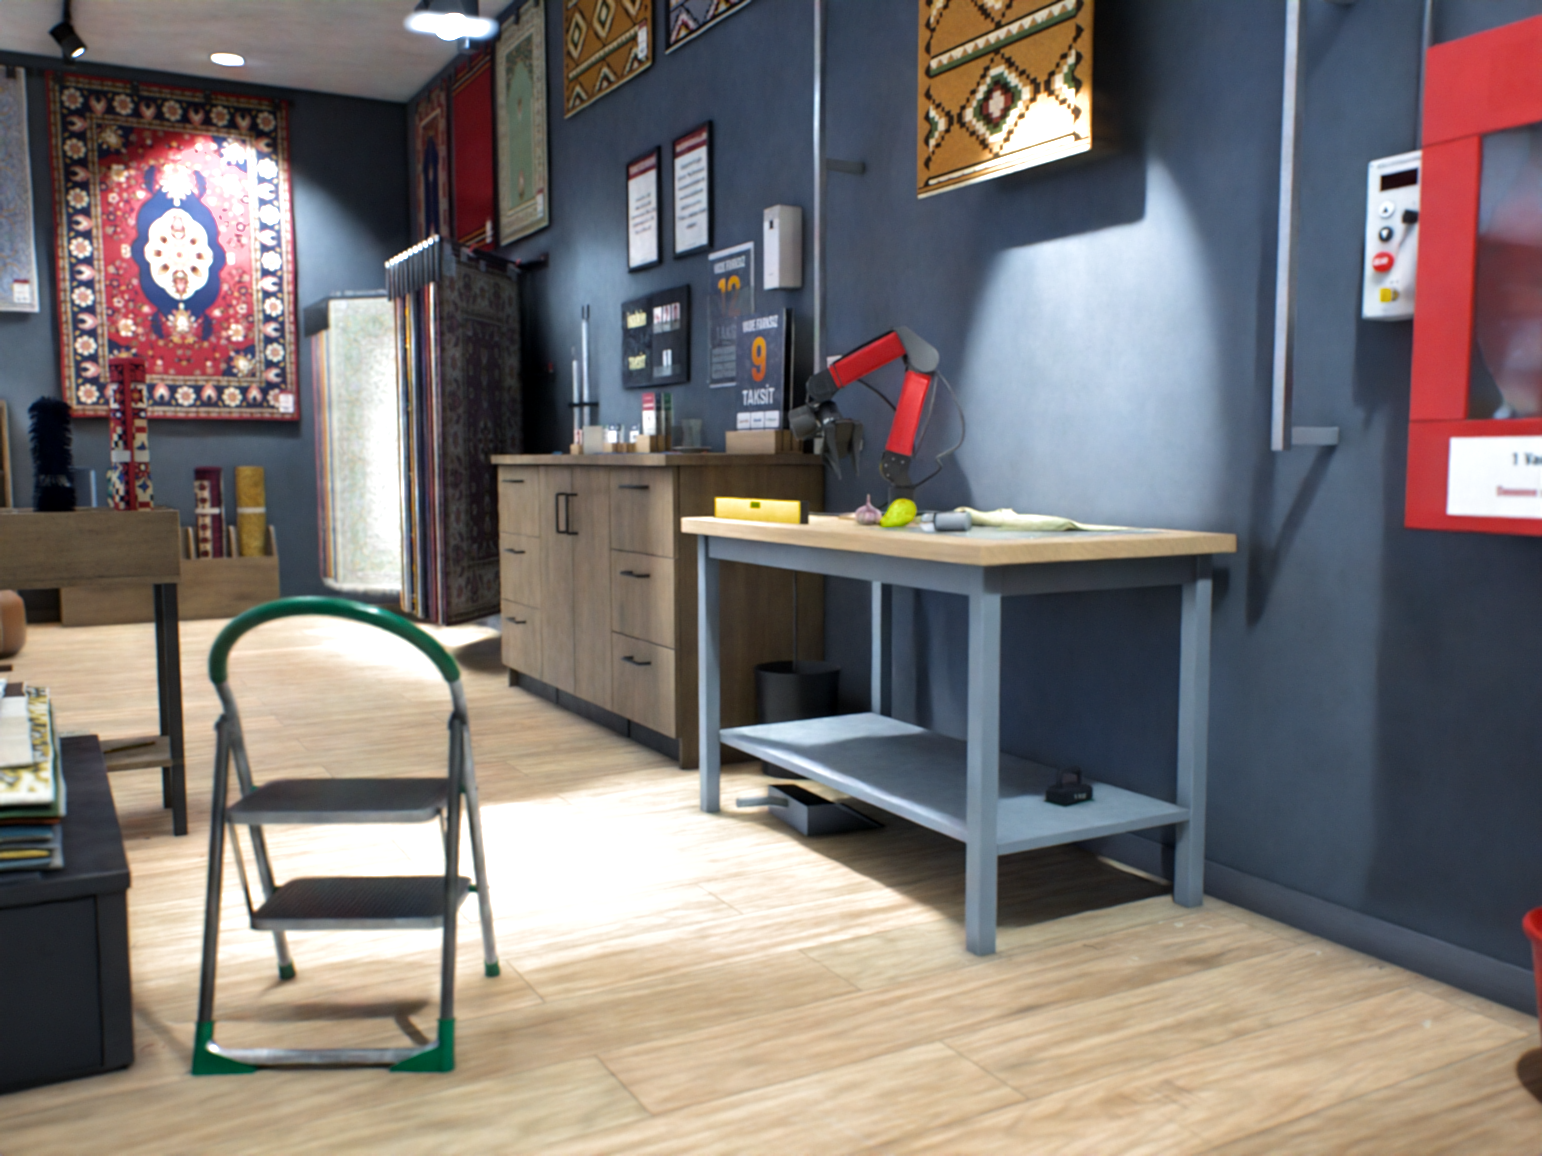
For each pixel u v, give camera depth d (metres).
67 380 7.151
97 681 5.309
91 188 7.132
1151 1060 1.960
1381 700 2.332
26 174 6.988
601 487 4.161
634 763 3.863
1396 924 2.328
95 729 4.370
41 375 7.109
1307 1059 1.964
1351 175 2.335
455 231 7.155
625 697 4.071
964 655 3.379
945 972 2.294
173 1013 2.135
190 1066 1.949
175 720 3.108
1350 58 2.327
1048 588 2.387
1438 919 2.257
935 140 3.131
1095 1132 1.752
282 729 4.361
